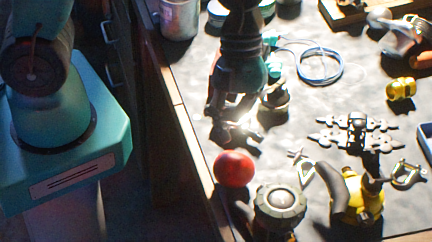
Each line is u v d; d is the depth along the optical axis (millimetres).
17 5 1021
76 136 1222
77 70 1225
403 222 1019
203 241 2135
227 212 1086
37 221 1383
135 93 1874
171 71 1307
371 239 1012
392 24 1179
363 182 997
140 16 1423
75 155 1213
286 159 1127
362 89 1187
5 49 1081
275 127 1172
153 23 1391
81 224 1389
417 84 1172
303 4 1344
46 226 1384
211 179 1136
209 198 1113
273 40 1268
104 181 2349
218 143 1173
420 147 1093
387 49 1188
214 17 1328
